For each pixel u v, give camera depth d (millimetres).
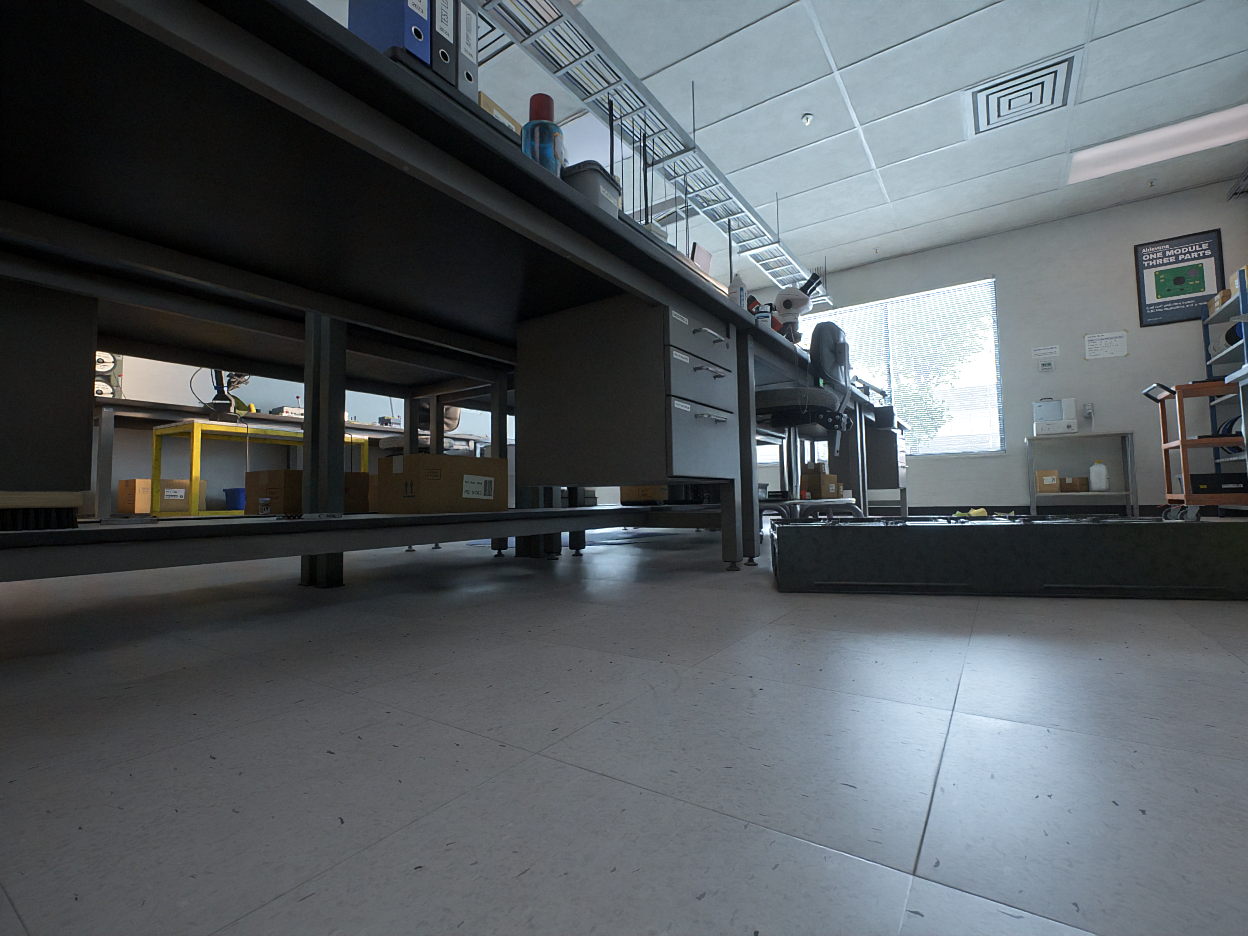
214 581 1713
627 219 2323
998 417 5487
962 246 5644
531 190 1002
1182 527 1160
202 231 1129
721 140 3974
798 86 3463
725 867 345
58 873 351
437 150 873
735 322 1778
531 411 1685
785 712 591
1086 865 341
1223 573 1140
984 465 5459
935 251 5778
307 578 1580
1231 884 322
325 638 956
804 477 4226
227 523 907
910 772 459
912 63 3295
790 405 2287
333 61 702
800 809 407
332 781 461
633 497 3570
